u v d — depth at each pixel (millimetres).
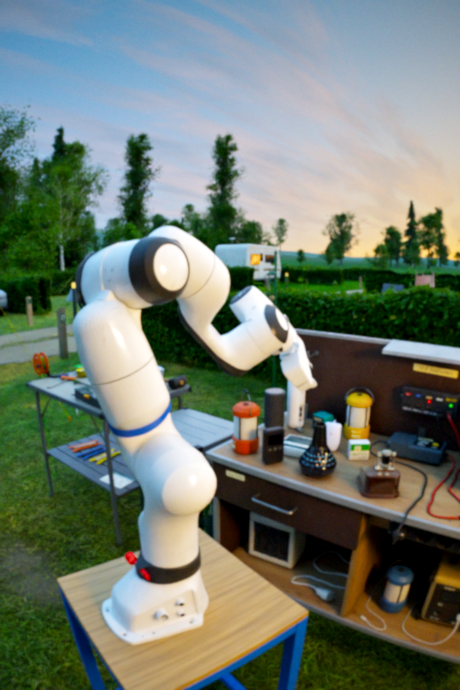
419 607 1090
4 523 2054
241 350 947
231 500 1312
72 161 42862
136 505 2321
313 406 1591
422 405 1276
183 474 625
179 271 611
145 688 580
